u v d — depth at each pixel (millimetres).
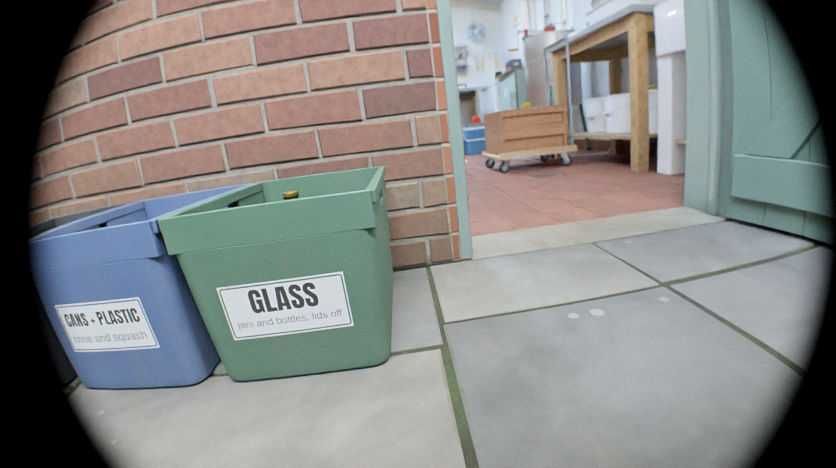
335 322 493
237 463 365
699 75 991
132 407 459
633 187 1528
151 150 768
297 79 764
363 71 773
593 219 1139
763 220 836
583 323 571
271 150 796
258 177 808
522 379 463
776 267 639
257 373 507
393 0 741
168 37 710
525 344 538
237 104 768
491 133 2571
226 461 368
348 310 489
